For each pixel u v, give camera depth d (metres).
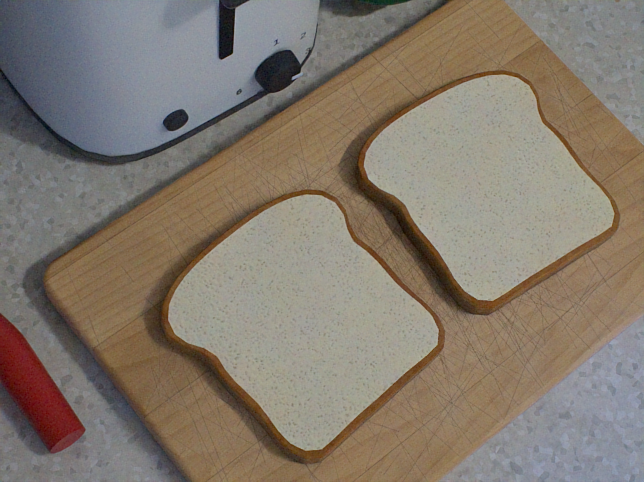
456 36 0.687
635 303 0.632
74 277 0.609
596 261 0.640
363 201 0.641
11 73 0.635
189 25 0.563
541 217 0.632
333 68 0.692
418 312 0.605
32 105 0.639
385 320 0.602
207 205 0.631
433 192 0.632
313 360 0.590
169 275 0.614
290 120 0.655
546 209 0.634
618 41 0.717
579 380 0.632
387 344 0.597
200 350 0.587
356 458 0.587
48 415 0.579
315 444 0.574
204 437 0.584
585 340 0.622
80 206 0.644
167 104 0.612
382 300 0.606
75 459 0.592
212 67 0.608
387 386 0.589
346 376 0.588
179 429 0.584
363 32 0.703
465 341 0.615
